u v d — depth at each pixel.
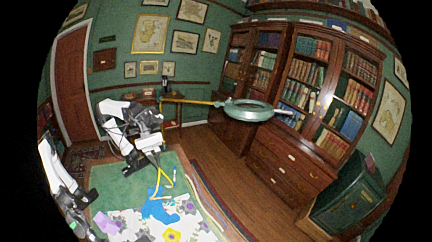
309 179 0.879
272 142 1.252
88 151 0.916
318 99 0.872
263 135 1.348
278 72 1.248
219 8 1.379
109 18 0.521
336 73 0.658
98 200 0.225
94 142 1.125
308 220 0.709
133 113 0.321
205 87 2.146
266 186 1.404
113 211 0.239
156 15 0.956
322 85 0.810
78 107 0.776
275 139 1.215
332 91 0.735
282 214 1.001
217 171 1.523
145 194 0.411
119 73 1.097
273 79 1.261
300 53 0.915
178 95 1.600
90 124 1.052
